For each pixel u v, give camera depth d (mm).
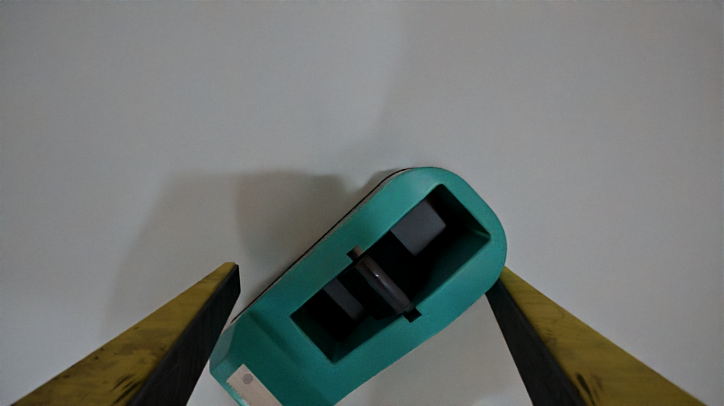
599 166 197
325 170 200
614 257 198
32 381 204
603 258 198
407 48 198
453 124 198
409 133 198
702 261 197
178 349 122
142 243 202
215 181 201
